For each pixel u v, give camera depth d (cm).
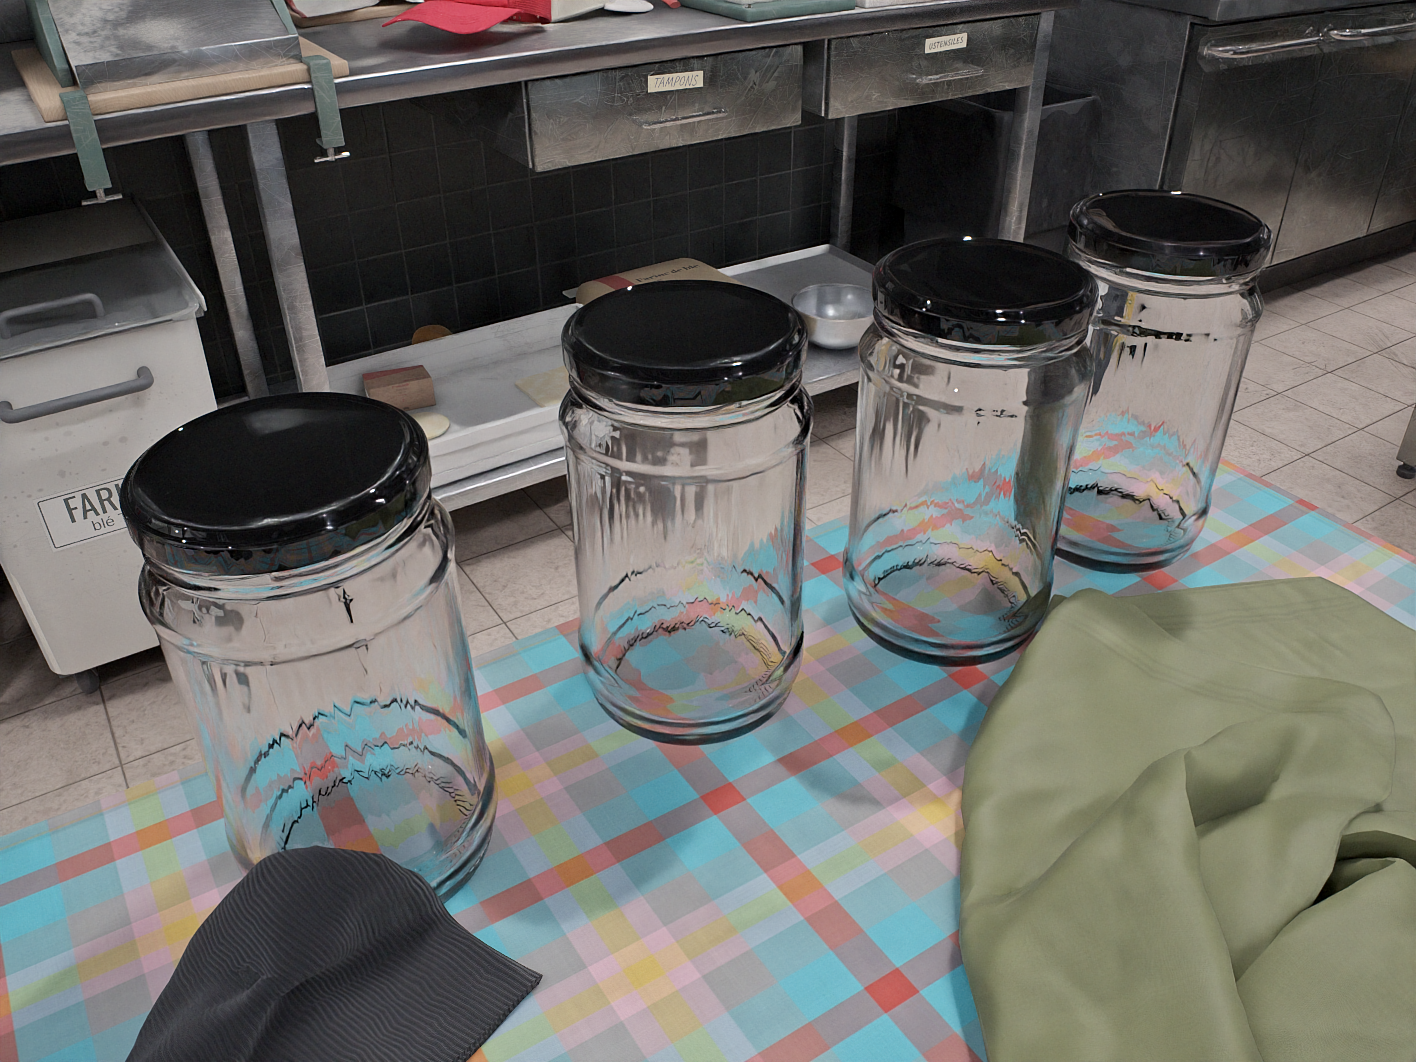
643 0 190.8
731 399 35.7
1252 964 32.6
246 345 218.1
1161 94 253.5
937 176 271.6
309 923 32.6
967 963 34.5
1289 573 53.4
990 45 206.1
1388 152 300.6
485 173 237.2
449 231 238.9
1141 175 265.2
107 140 135.0
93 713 176.4
